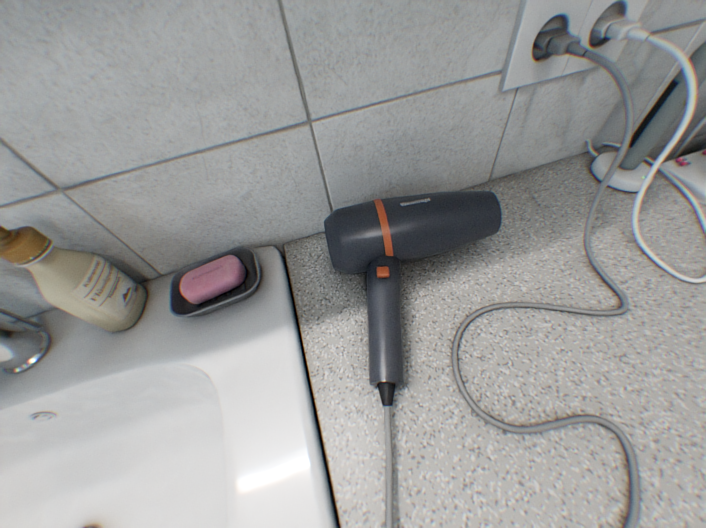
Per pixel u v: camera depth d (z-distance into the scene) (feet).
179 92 0.790
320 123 0.976
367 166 1.167
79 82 0.710
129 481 1.171
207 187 1.027
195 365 1.007
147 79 0.747
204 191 1.036
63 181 0.869
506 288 1.082
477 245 1.215
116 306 1.035
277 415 0.872
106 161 0.864
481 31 0.905
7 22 0.601
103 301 0.989
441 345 0.982
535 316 1.005
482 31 0.906
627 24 0.916
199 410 1.265
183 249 1.204
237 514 0.740
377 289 0.972
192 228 1.139
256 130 0.930
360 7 0.768
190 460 1.188
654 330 0.931
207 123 0.870
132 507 1.119
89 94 0.734
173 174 0.956
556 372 0.891
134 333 1.100
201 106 0.832
